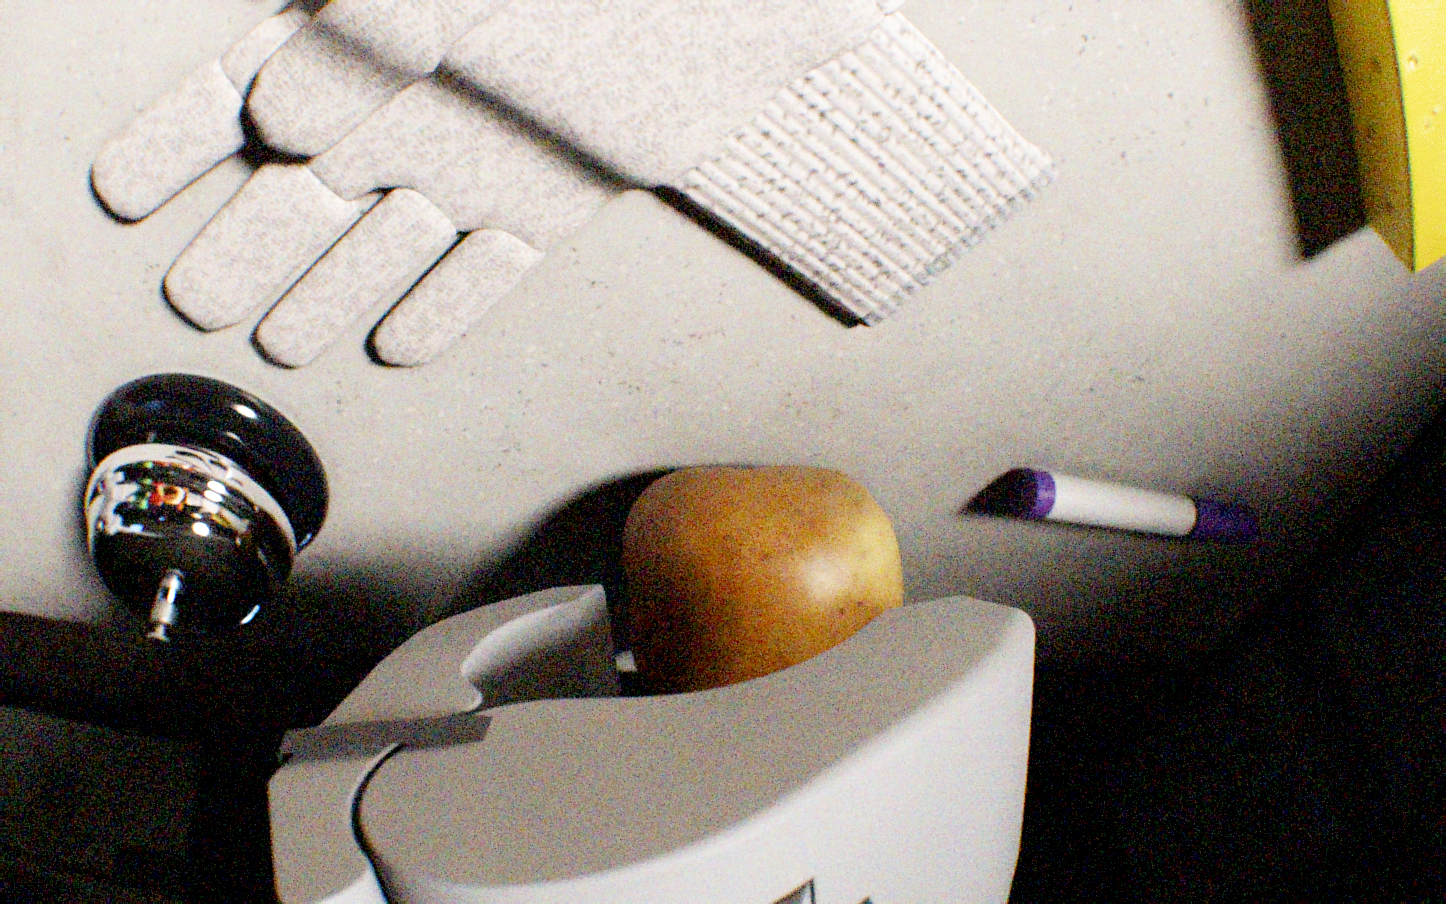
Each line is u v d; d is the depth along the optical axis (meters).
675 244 0.203
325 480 0.241
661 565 0.227
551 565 0.297
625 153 0.166
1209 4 0.155
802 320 0.226
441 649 0.135
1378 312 0.241
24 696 1.927
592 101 0.155
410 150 0.165
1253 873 2.055
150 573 0.195
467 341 0.217
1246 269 0.223
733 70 0.154
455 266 0.192
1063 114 0.182
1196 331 0.243
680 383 0.239
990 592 0.349
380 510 0.264
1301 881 2.105
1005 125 0.179
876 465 0.276
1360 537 1.957
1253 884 2.059
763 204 0.188
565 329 0.219
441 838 0.082
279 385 0.218
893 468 0.278
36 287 0.172
